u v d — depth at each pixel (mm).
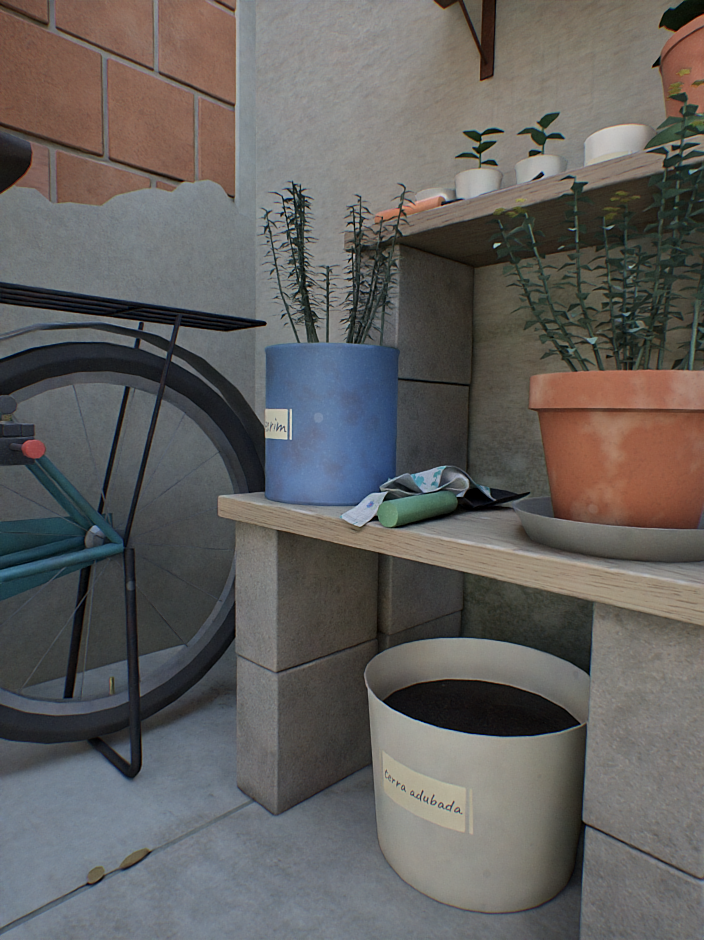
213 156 1369
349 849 746
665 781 457
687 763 446
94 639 1256
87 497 1223
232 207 1409
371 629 910
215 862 721
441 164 1076
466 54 1029
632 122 850
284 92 1357
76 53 1151
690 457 479
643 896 473
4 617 1134
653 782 463
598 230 812
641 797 470
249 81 1413
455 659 881
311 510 699
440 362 967
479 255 947
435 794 645
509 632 1030
